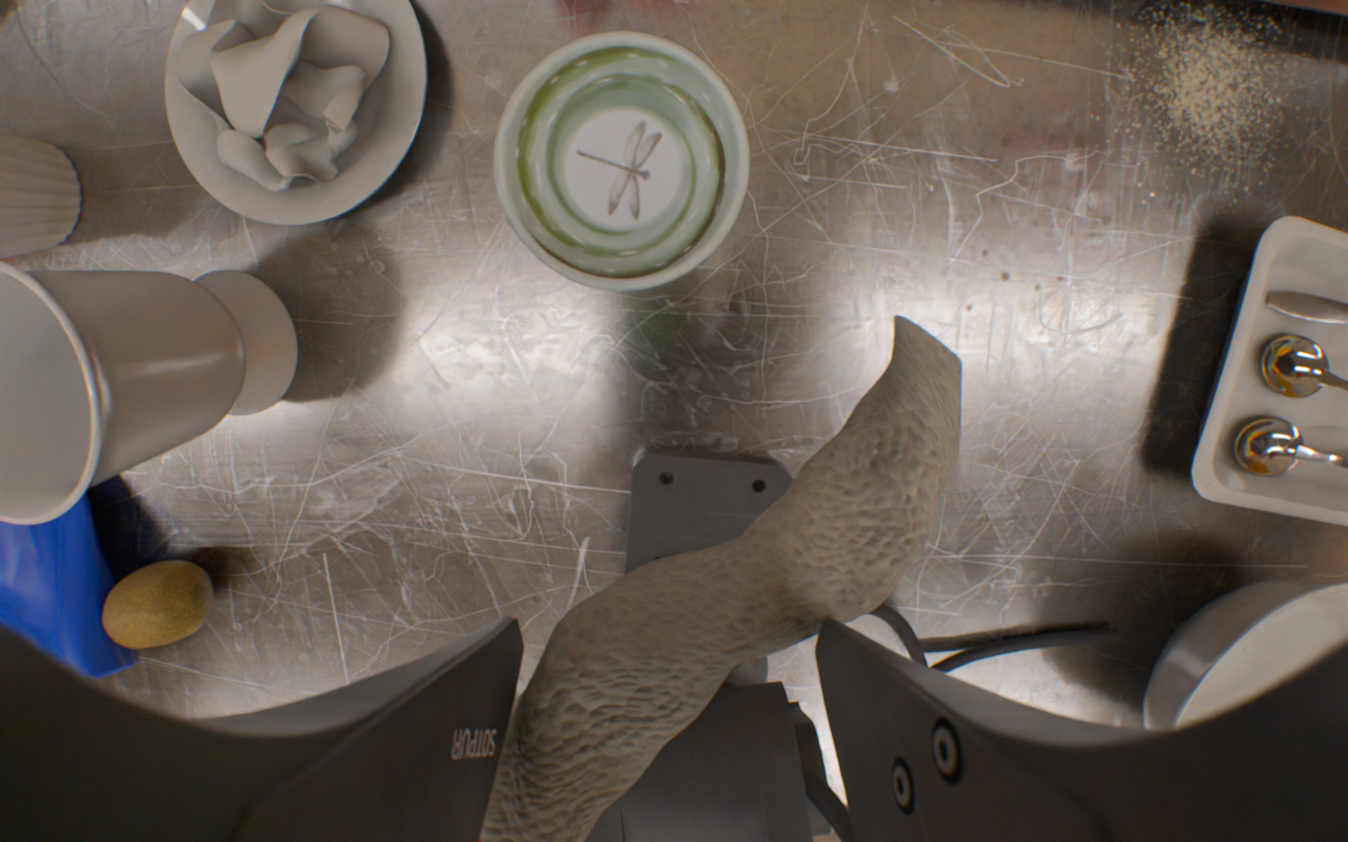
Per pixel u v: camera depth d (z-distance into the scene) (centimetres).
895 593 30.6
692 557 14.1
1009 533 29.7
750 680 25.5
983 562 30.1
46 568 30.2
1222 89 24.0
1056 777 5.5
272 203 25.2
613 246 25.9
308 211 25.2
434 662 9.9
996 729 6.7
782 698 19.3
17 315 19.4
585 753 12.5
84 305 17.2
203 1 22.9
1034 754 5.9
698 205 25.3
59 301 16.0
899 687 9.2
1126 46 23.8
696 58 22.8
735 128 23.4
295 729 6.2
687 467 28.2
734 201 24.1
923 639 31.3
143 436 19.4
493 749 12.0
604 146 25.0
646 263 25.6
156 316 19.9
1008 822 6.1
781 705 19.0
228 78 20.8
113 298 18.5
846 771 11.7
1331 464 26.6
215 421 24.0
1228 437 27.7
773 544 13.2
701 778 17.6
